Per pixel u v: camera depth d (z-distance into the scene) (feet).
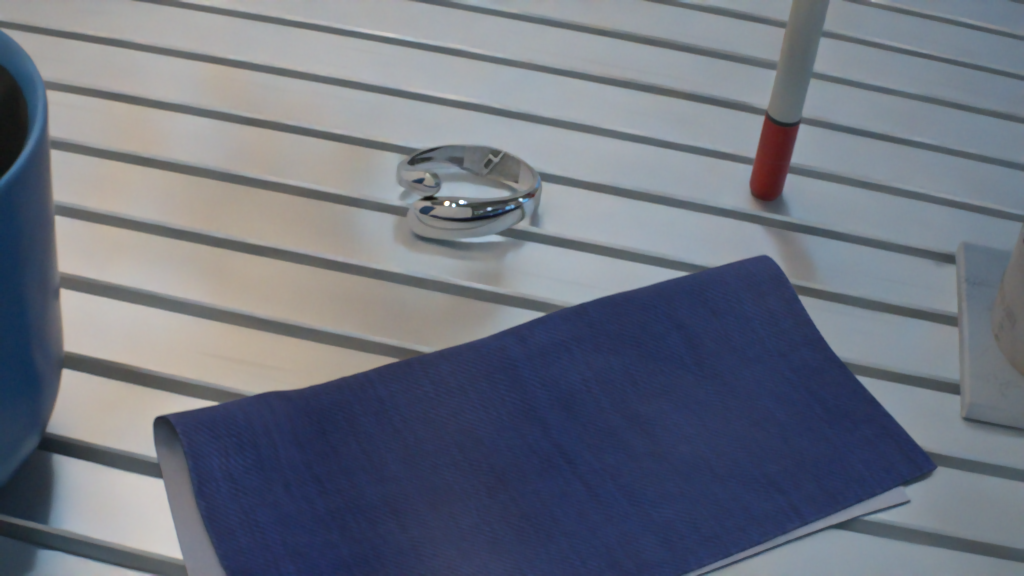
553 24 3.108
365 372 2.308
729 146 2.853
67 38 2.925
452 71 2.929
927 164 2.886
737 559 2.158
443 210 2.537
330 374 2.338
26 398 1.947
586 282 2.545
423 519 2.145
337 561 2.074
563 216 2.659
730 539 2.177
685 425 2.324
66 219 2.522
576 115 2.870
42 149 1.823
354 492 2.166
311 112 2.794
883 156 2.887
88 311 2.376
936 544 2.255
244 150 2.697
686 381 2.380
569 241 2.629
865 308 2.612
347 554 2.086
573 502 2.196
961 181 2.860
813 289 2.606
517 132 2.814
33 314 1.900
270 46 2.930
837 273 2.630
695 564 2.137
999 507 2.282
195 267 2.473
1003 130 3.000
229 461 2.132
